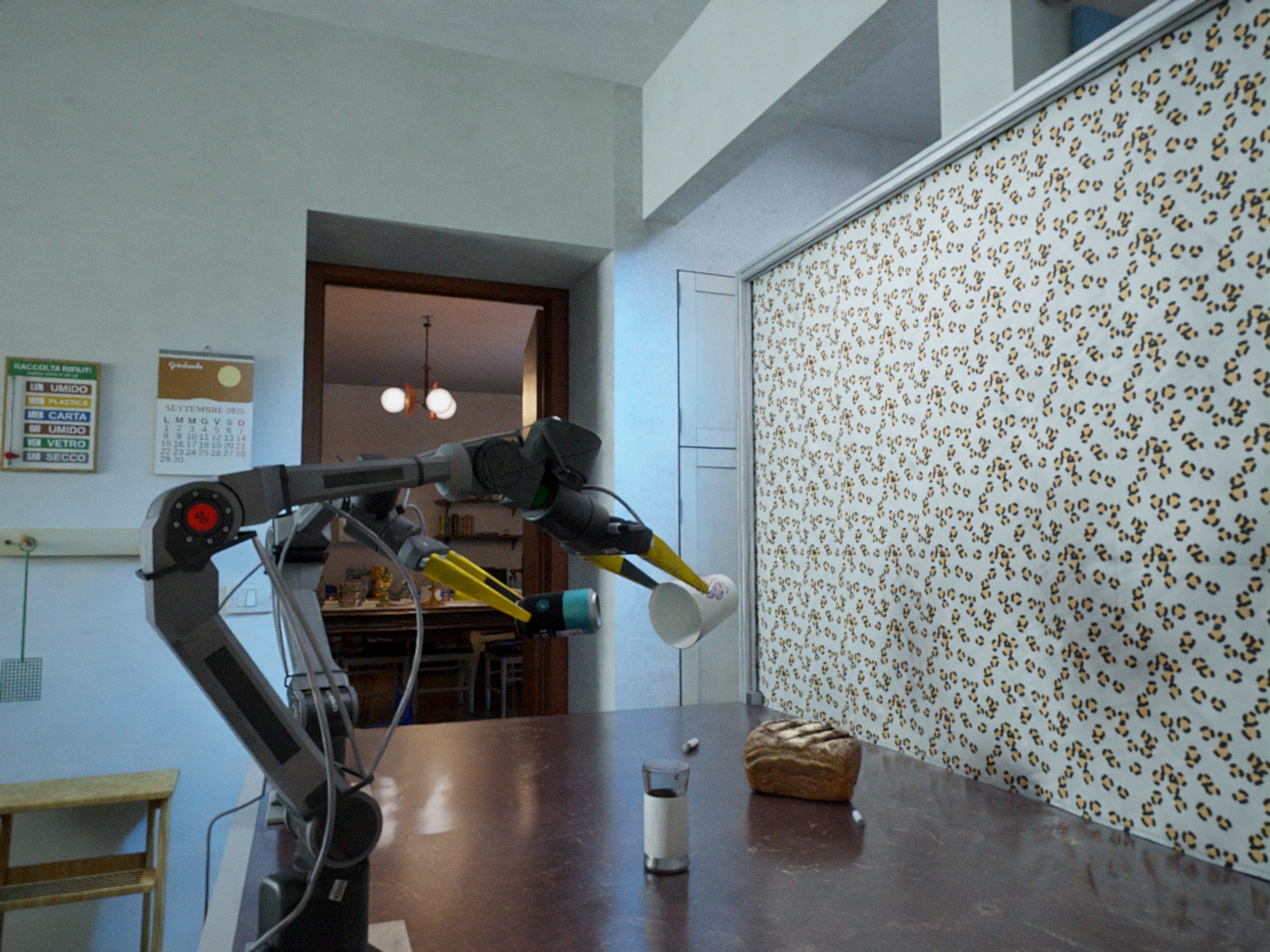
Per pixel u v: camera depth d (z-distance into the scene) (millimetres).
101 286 2292
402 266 3014
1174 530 1072
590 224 2819
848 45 1880
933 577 1482
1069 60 1198
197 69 2415
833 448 1786
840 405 1758
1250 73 1002
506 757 1532
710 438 2927
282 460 2427
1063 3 1468
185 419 2335
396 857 1044
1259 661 981
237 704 709
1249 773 988
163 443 2312
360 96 2575
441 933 840
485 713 6227
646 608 2799
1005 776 1325
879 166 3269
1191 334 1060
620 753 1559
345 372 7734
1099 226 1189
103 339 2286
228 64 2446
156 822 2255
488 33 2610
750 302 2118
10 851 2136
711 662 2878
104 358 2283
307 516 1299
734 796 1291
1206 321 1045
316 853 723
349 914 744
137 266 2327
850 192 3211
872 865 1013
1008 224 1349
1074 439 1217
